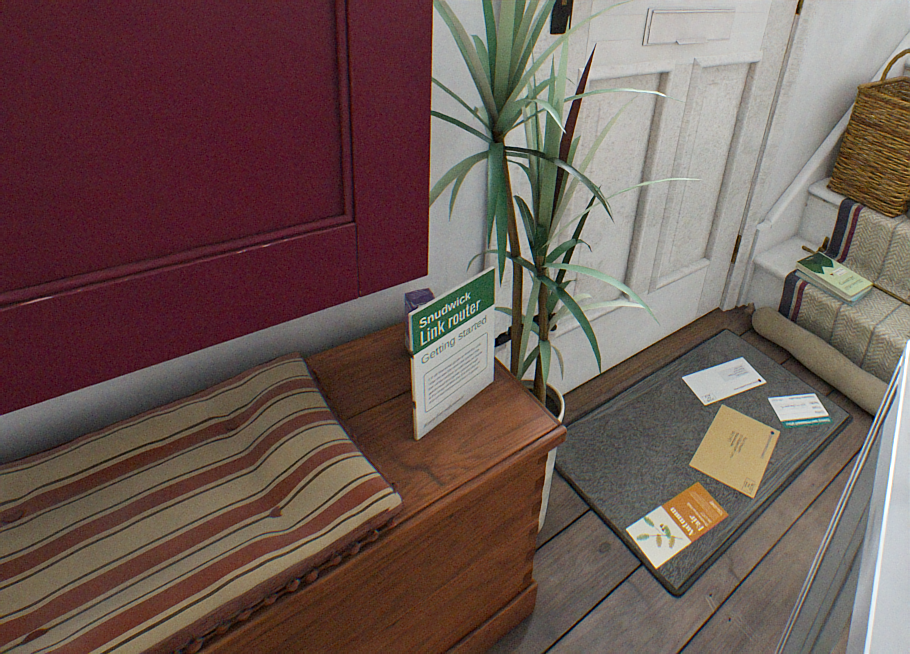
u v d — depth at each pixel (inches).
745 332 77.55
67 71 16.28
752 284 80.93
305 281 23.12
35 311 17.53
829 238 82.32
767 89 66.67
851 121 77.34
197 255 20.14
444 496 31.56
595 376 65.45
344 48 20.83
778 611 47.22
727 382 68.28
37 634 22.78
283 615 26.23
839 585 22.11
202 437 30.96
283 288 22.61
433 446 33.90
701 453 58.95
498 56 32.07
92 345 18.91
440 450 33.75
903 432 15.72
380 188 23.80
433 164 40.02
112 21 16.52
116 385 31.68
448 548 34.25
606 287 60.20
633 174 56.26
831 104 79.59
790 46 65.98
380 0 20.93
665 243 63.62
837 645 45.75
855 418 67.17
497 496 35.65
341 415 33.68
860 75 82.42
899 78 84.54
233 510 27.87
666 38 51.13
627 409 62.33
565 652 42.27
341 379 36.91
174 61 17.85
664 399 64.43
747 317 80.19
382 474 30.21
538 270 37.56
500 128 33.89
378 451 33.04
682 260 69.13
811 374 72.36
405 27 21.94
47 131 16.47
